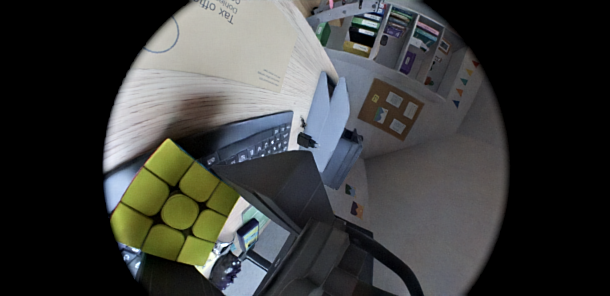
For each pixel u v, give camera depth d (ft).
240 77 0.350
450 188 1.794
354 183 3.662
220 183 0.196
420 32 1.761
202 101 0.279
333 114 1.116
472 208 1.122
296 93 0.792
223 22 0.171
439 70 2.491
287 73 0.582
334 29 3.344
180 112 0.230
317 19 2.067
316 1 2.200
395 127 4.491
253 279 1.106
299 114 1.024
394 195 2.762
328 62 0.975
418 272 1.060
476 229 0.850
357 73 4.118
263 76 0.444
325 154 1.358
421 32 1.744
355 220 2.418
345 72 4.283
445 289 0.632
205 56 0.202
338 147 2.374
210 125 0.350
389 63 3.320
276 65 0.468
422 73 2.654
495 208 0.744
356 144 2.200
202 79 0.240
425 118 3.725
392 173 3.626
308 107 1.130
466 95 2.325
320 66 0.881
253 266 1.239
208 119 0.331
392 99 4.019
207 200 0.178
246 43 0.278
